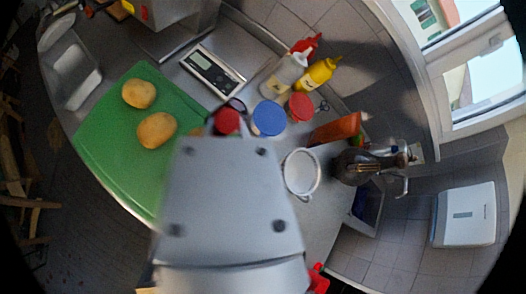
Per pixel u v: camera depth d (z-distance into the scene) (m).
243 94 0.402
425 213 0.375
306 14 0.359
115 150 0.213
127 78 0.257
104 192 0.662
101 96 0.224
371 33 0.292
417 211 0.429
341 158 0.410
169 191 0.053
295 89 0.480
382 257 0.428
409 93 0.334
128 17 0.287
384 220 0.587
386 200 0.665
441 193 0.309
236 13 0.437
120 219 0.667
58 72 0.139
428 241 0.262
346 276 0.500
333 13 0.313
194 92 0.342
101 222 0.563
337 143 0.527
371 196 0.740
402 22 0.240
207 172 0.066
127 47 0.277
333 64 0.356
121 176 0.207
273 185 0.067
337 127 0.335
